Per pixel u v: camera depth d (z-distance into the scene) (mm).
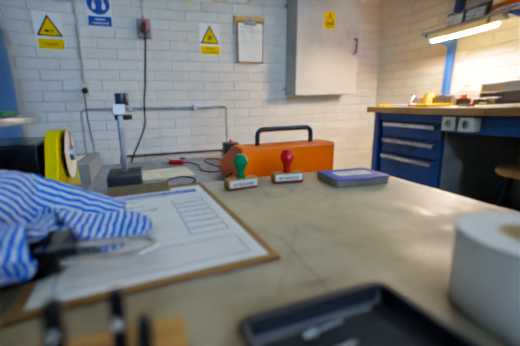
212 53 2572
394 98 2927
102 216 375
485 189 1967
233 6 2557
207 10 2501
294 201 496
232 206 477
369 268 299
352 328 217
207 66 2582
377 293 243
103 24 2296
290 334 212
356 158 3222
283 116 2880
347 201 493
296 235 371
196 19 2488
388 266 302
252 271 295
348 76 2782
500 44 2112
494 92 1857
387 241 354
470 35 2263
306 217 428
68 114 2340
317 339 208
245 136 2802
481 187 1953
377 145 2256
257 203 489
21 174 360
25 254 258
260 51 2655
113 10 2302
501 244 215
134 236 323
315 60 2655
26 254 258
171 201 495
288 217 428
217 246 338
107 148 2466
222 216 425
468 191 1928
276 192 546
